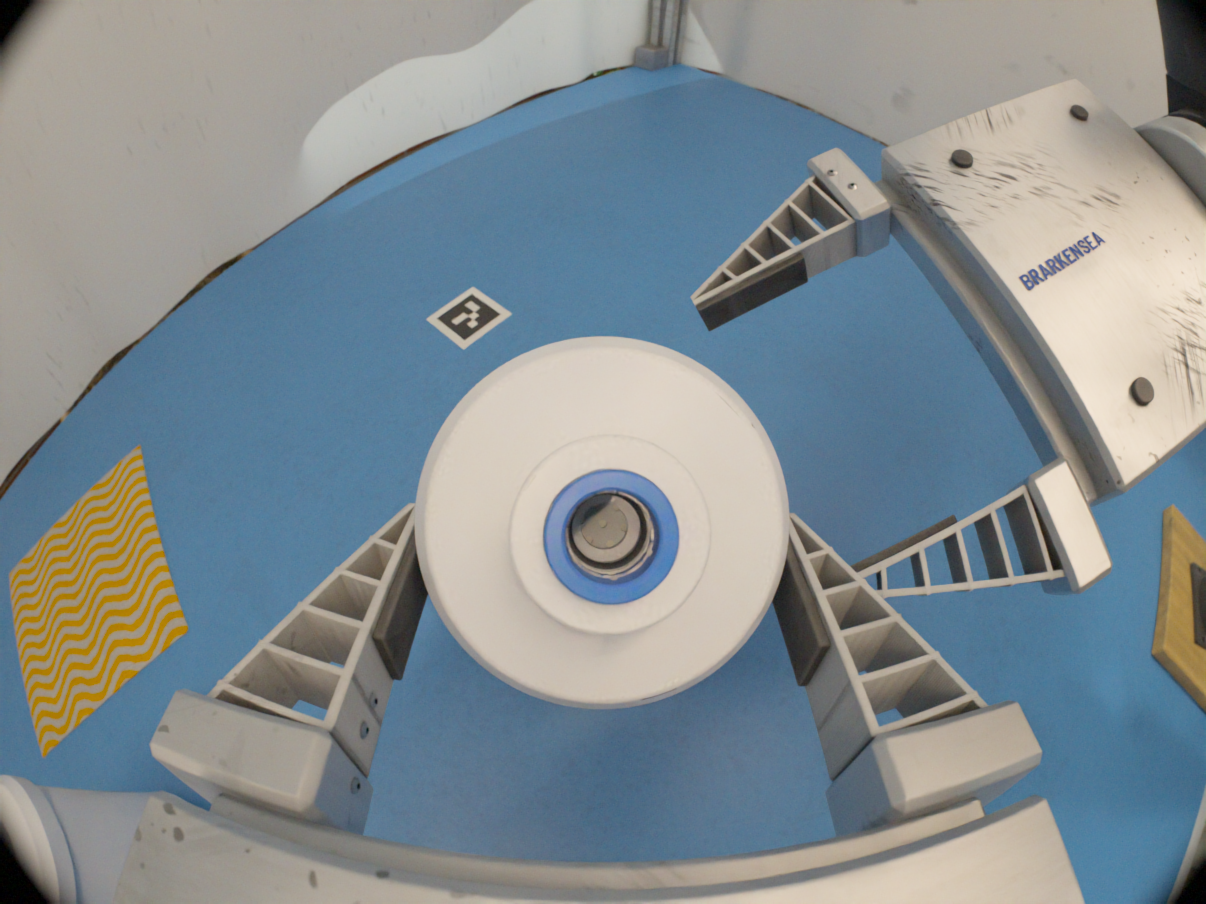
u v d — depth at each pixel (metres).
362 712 0.061
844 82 0.564
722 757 0.219
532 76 0.570
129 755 0.177
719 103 0.604
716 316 0.134
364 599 0.078
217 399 0.315
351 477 0.290
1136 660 0.228
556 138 0.517
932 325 0.387
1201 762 0.165
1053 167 0.086
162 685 0.207
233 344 0.344
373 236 0.414
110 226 0.267
